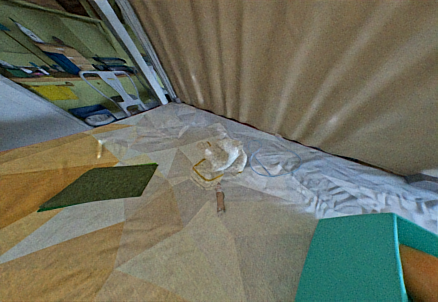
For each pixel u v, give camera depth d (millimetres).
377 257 172
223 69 529
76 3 1632
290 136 574
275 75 427
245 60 454
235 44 448
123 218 344
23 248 320
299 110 470
